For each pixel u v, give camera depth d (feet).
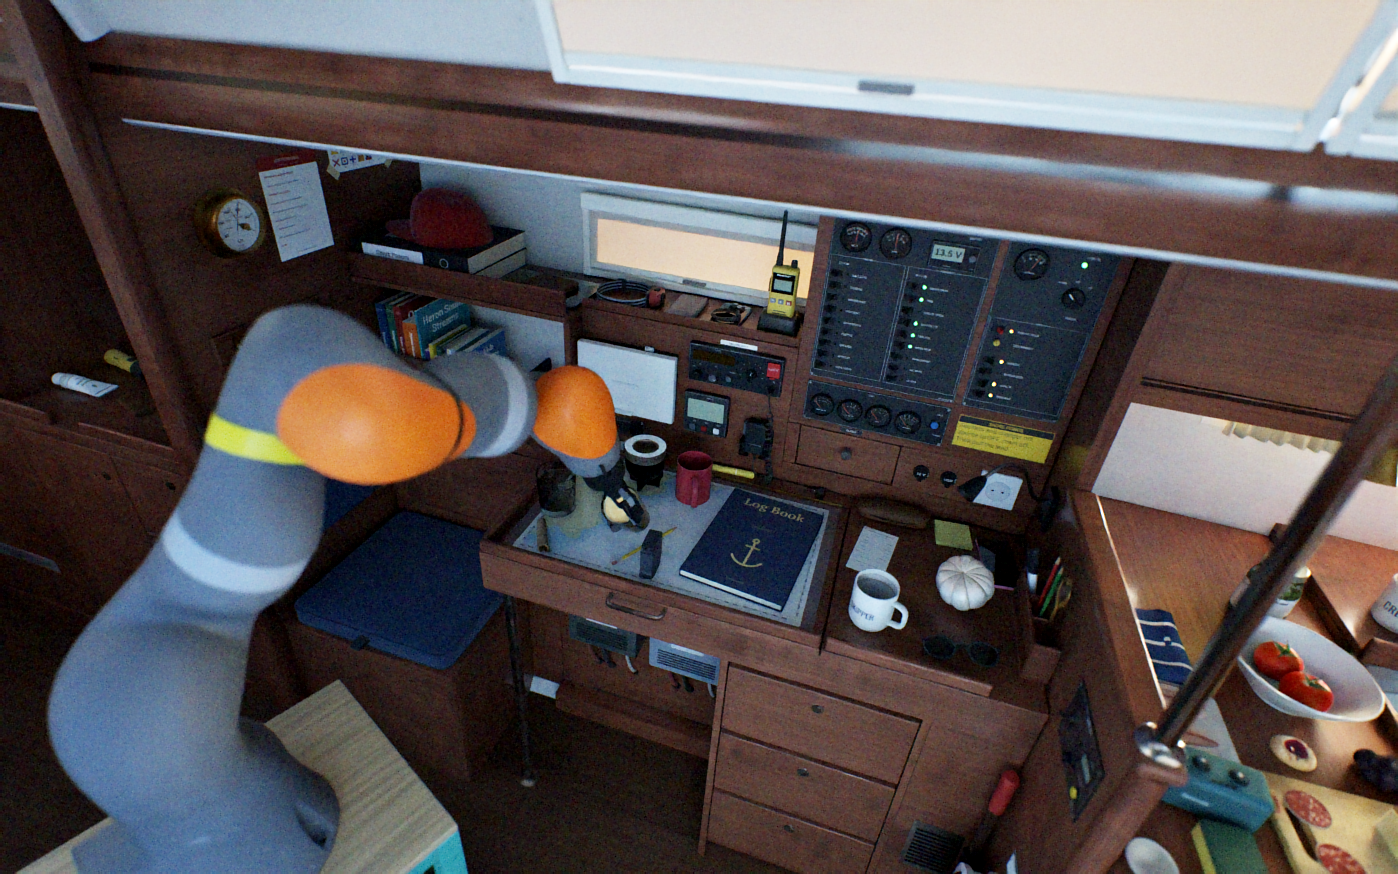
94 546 5.864
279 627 5.407
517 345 6.360
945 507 5.076
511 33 2.743
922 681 3.833
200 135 4.043
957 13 2.163
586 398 3.227
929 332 4.471
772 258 5.246
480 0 2.674
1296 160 2.146
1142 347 3.646
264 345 2.144
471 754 5.720
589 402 3.240
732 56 2.493
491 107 2.879
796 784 4.648
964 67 2.280
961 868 3.948
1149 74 2.131
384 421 2.093
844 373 4.790
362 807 3.340
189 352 4.259
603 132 2.781
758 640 4.086
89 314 5.681
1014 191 2.425
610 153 2.825
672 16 2.446
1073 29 2.100
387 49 2.986
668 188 2.875
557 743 6.200
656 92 2.669
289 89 3.142
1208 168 2.222
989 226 2.550
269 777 2.830
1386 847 3.014
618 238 5.548
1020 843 3.723
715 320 5.056
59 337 5.509
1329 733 3.565
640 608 4.262
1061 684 3.638
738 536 4.659
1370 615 4.198
